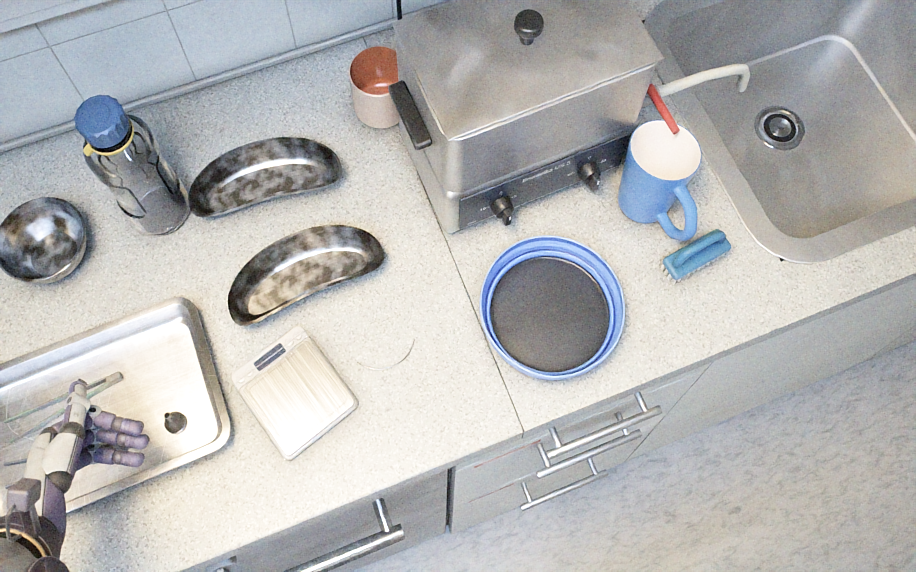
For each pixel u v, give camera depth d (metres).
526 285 1.074
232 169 1.136
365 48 1.129
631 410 1.282
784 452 1.895
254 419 1.010
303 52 1.215
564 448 1.104
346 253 1.095
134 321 1.032
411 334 1.053
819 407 1.935
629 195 1.069
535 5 0.968
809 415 1.928
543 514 1.843
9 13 0.911
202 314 1.064
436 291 1.075
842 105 1.399
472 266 1.089
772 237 1.101
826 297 1.071
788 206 1.324
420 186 1.136
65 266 1.041
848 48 1.446
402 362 1.038
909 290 1.306
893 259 1.091
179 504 0.971
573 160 1.048
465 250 1.098
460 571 1.796
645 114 1.181
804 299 1.070
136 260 1.094
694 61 1.368
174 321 1.057
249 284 1.069
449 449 0.995
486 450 1.015
